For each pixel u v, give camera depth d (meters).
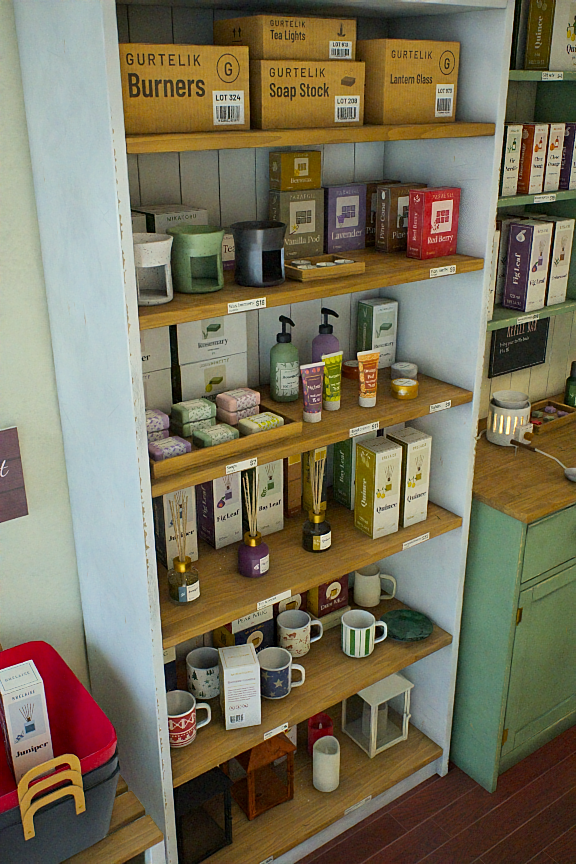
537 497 2.005
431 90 1.658
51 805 1.419
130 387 1.368
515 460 2.203
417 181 1.890
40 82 1.381
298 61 1.451
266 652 1.957
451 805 2.233
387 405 1.817
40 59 1.360
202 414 1.639
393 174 1.946
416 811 2.215
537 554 2.039
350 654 2.058
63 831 1.465
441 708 2.254
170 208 1.594
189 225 1.527
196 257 1.543
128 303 1.318
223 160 1.711
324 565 1.818
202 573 1.789
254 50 1.449
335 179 1.893
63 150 1.368
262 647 2.050
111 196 1.264
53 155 1.406
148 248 1.361
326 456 2.002
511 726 2.222
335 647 2.102
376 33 1.839
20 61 1.429
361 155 1.917
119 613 1.658
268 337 1.916
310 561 1.833
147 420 1.572
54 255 1.505
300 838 2.021
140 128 1.317
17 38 1.417
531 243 2.054
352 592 2.330
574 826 2.169
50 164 1.425
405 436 1.928
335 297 1.999
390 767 2.225
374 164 1.947
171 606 1.676
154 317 1.356
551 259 2.134
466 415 1.933
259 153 1.756
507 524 1.994
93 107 1.245
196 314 1.401
